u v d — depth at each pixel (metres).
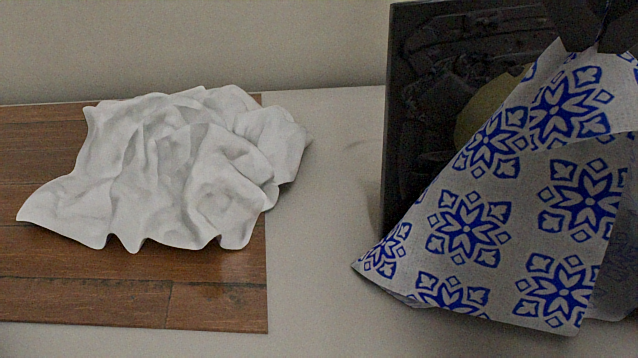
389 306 0.320
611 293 0.303
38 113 0.603
